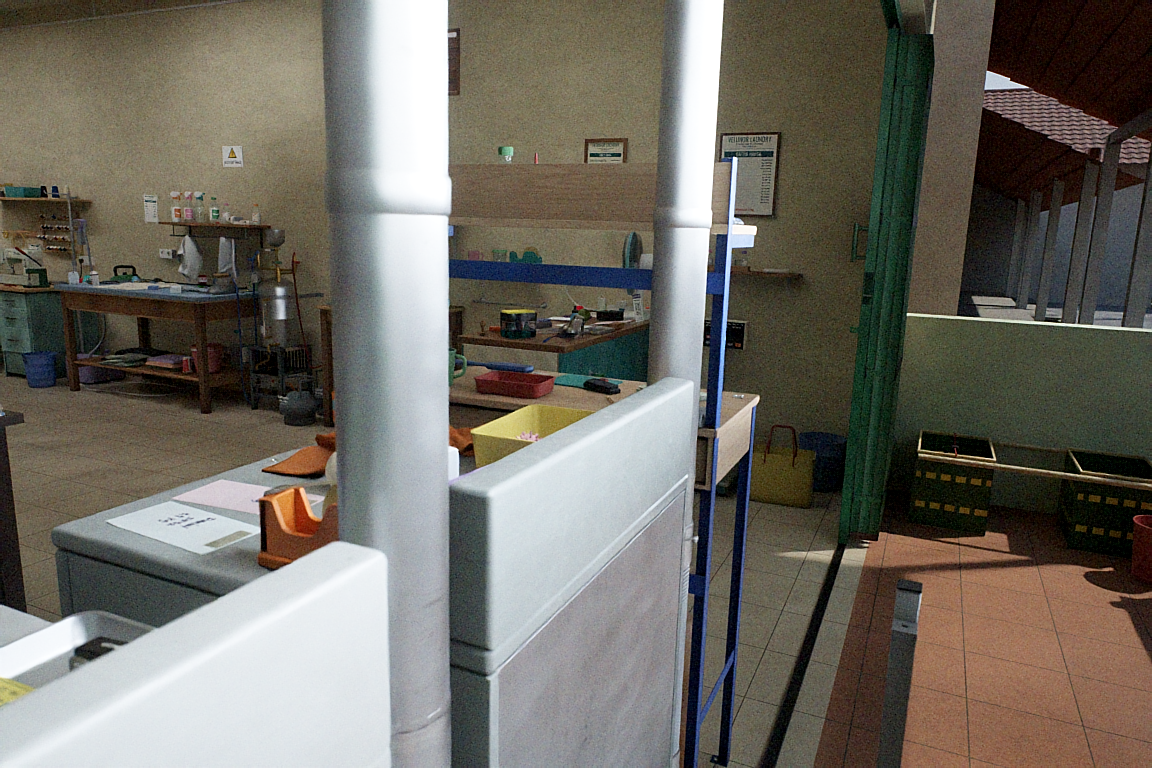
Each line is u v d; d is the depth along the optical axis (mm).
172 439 4797
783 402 4426
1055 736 2170
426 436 667
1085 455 3794
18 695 653
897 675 1034
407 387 648
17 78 6685
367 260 623
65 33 6349
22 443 4620
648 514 1214
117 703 418
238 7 5572
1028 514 3935
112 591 1036
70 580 1071
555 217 1580
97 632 782
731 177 1420
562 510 914
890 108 3095
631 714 1252
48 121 6611
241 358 5604
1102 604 2975
